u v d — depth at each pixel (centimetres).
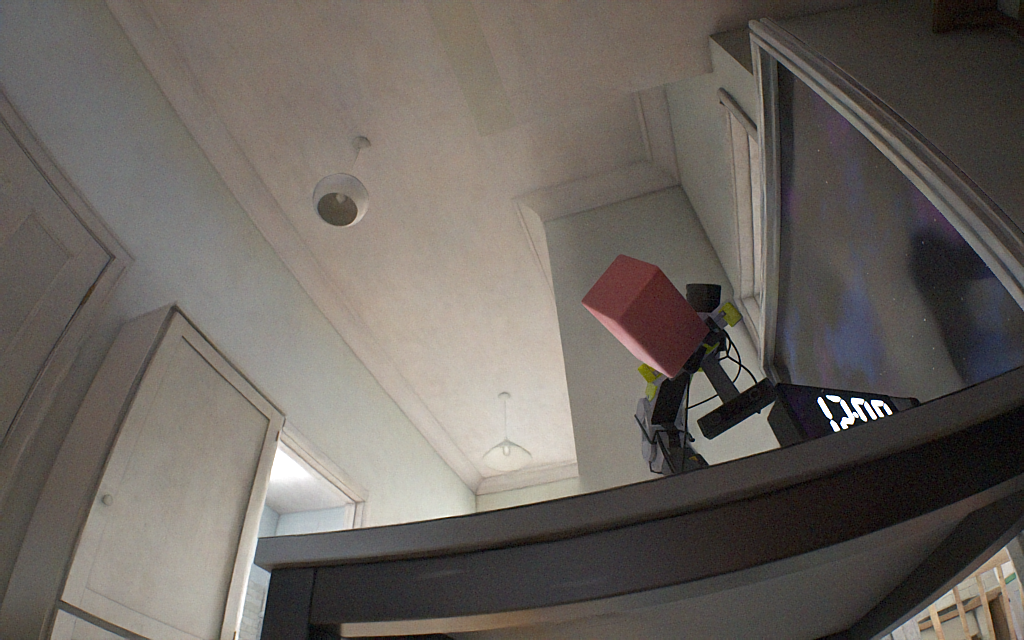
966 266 40.8
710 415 76.7
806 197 77.8
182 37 211.2
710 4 135.8
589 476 177.6
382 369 374.3
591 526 29.8
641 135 261.1
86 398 149.4
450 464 455.8
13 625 91.1
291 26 214.6
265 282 273.3
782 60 64.0
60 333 146.7
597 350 214.0
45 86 151.4
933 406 26.7
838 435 28.0
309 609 31.7
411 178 274.1
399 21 217.5
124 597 115.9
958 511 24.8
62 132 158.9
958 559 40.2
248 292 257.0
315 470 279.6
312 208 283.3
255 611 462.0
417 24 219.0
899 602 55.0
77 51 167.8
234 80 229.3
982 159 76.4
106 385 149.9
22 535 112.6
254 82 231.2
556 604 27.9
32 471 123.2
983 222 33.7
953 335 45.2
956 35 106.5
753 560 26.0
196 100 232.3
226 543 161.6
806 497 27.2
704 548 27.4
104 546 116.1
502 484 495.5
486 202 286.4
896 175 49.7
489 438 446.6
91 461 125.6
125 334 168.7
